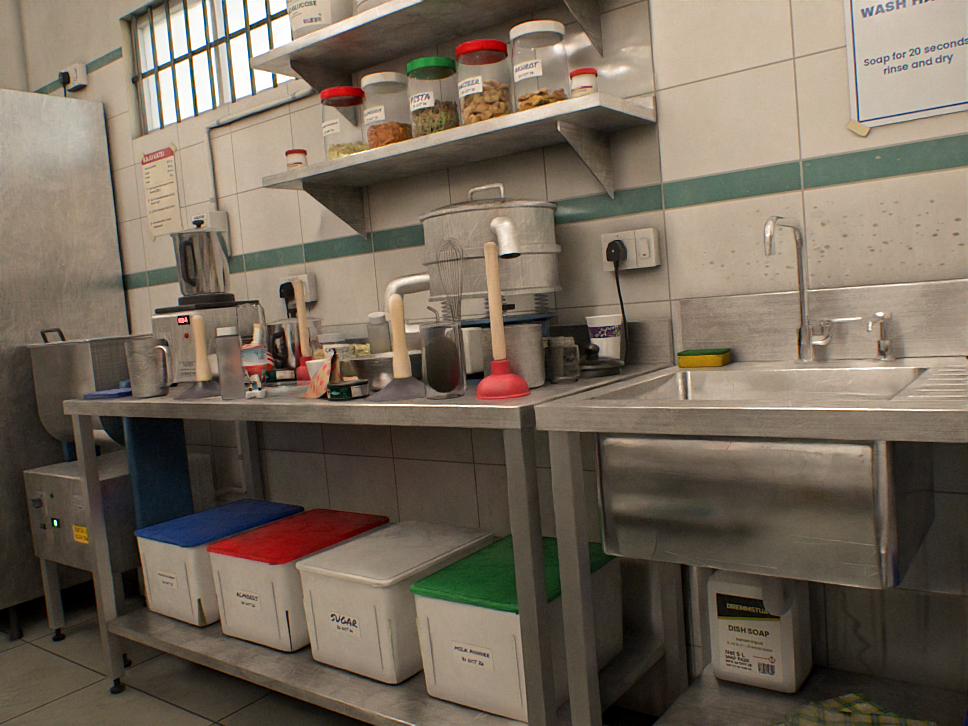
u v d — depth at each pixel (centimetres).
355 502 247.2
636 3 175.6
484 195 205.6
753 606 156.1
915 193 147.6
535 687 136.7
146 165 293.7
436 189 214.7
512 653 152.4
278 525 223.8
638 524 127.6
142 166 295.4
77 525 249.6
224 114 264.2
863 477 106.7
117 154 305.2
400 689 171.6
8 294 275.1
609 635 175.0
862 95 150.7
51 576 270.9
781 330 162.9
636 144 179.4
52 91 329.7
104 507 241.2
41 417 269.2
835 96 153.8
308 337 228.2
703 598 176.1
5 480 272.7
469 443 217.7
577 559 128.9
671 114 173.8
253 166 258.3
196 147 275.1
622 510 129.1
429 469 227.4
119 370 250.9
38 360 265.2
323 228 242.1
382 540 200.6
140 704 221.1
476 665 158.1
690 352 165.9
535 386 152.5
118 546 244.3
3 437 272.6
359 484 245.3
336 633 182.5
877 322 152.0
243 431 268.1
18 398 276.9
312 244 245.8
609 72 181.3
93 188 300.1
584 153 173.3
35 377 267.9
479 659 157.4
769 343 164.6
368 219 230.6
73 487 248.3
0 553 270.7
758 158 163.9
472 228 164.8
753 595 155.9
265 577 195.7
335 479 251.5
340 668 184.2
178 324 229.1
